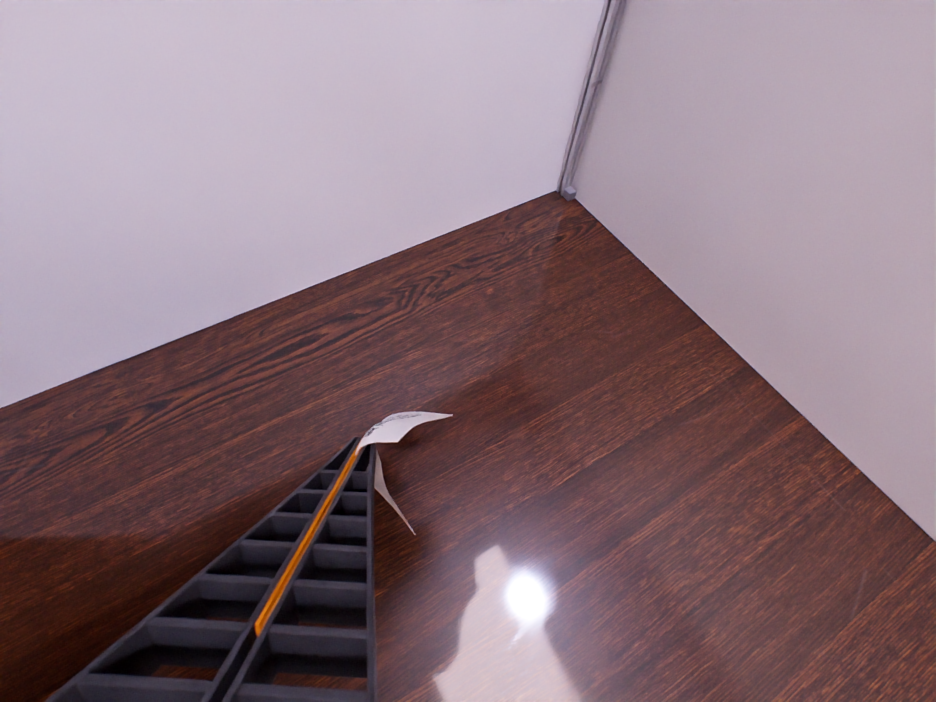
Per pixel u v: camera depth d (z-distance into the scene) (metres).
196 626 0.089
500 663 0.347
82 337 0.459
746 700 0.332
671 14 0.401
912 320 0.333
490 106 0.482
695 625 0.360
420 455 0.445
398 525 0.407
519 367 0.504
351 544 0.128
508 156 0.567
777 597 0.370
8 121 0.286
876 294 0.348
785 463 0.436
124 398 0.487
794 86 0.336
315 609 0.104
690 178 0.463
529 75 0.474
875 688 0.335
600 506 0.415
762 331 0.466
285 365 0.510
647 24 0.429
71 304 0.420
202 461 0.444
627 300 0.560
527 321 0.543
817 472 0.431
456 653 0.351
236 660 0.084
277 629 0.089
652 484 0.426
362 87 0.389
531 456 0.444
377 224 0.547
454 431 0.460
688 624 0.360
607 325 0.538
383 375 0.500
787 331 0.438
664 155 0.481
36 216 0.341
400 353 0.517
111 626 0.364
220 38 0.307
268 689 0.077
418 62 0.397
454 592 0.375
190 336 0.535
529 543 0.397
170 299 0.477
